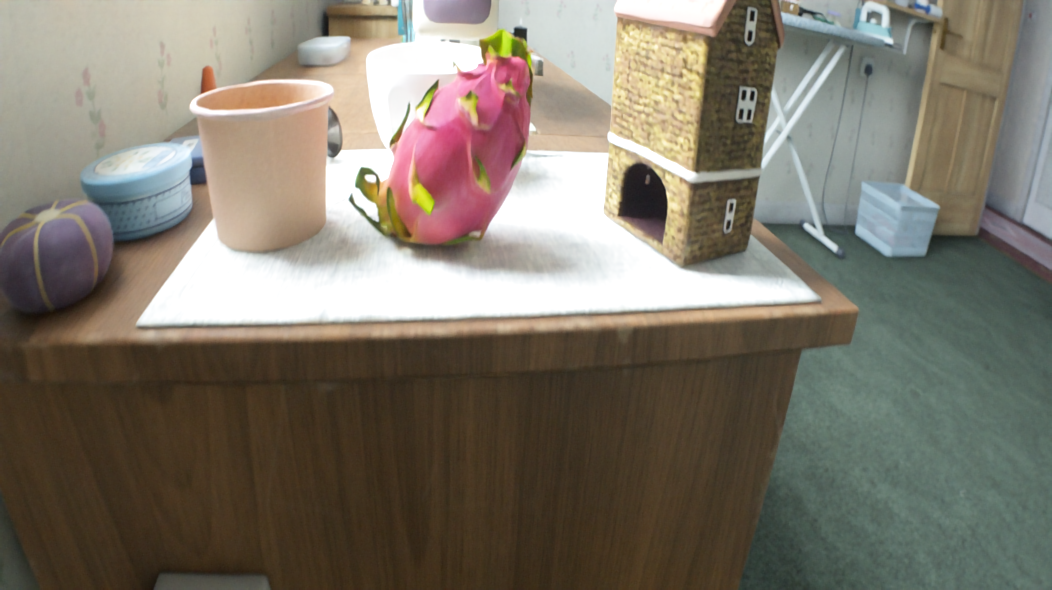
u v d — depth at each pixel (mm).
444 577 343
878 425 1539
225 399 272
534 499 336
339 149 482
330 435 292
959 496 1281
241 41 843
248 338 253
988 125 2984
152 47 529
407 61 508
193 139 457
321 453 295
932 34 2705
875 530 1197
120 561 291
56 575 284
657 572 386
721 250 367
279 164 311
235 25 808
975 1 2666
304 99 374
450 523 329
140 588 300
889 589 1054
